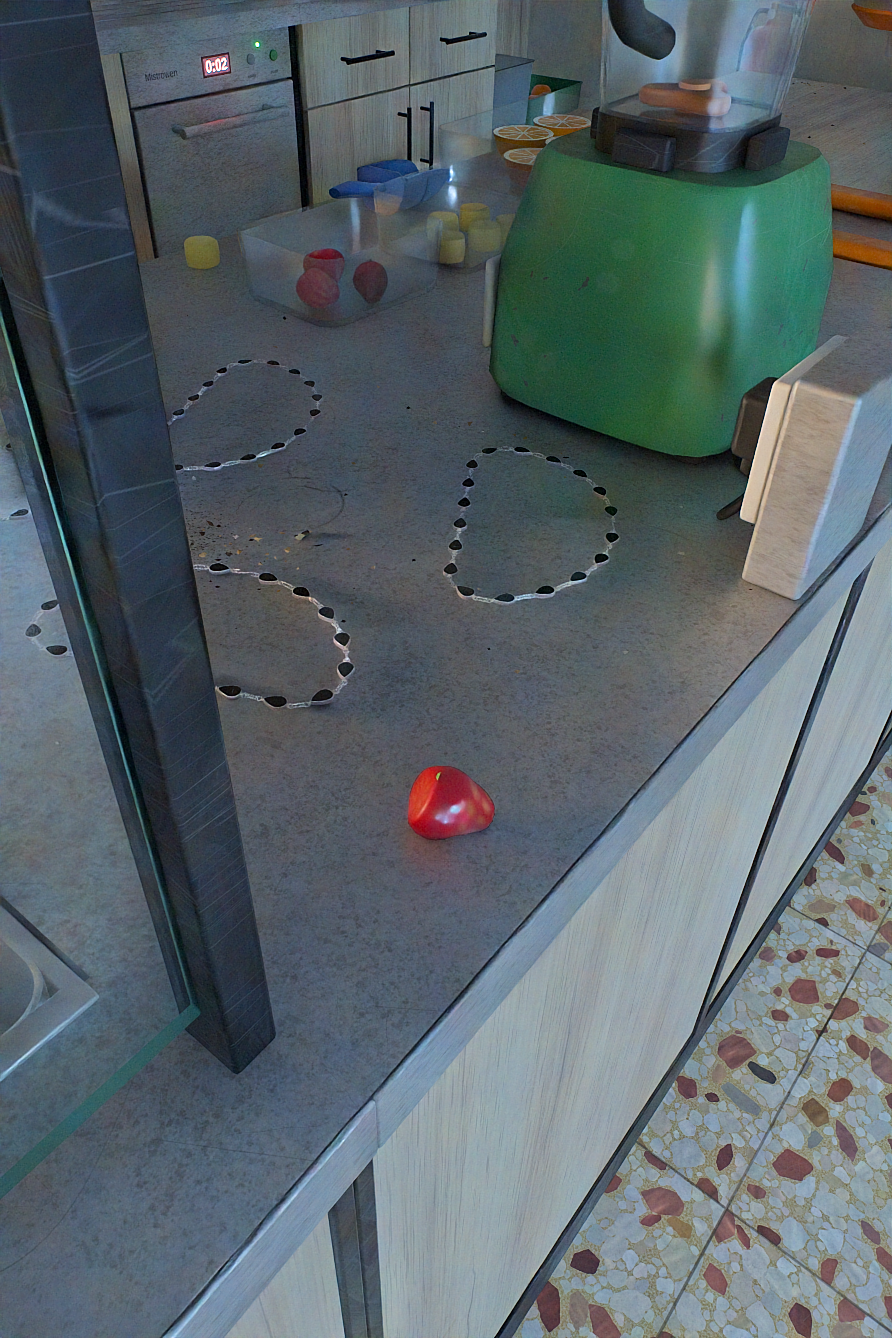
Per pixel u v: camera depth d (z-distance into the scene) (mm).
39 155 156
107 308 177
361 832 430
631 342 642
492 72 2854
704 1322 1077
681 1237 1140
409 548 597
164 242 2235
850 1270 1118
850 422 490
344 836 428
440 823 410
